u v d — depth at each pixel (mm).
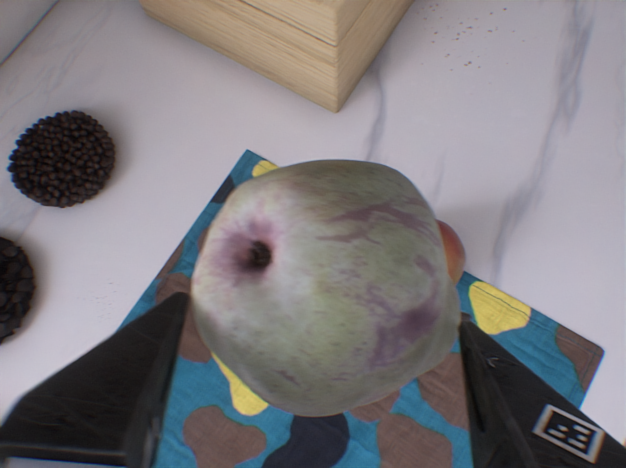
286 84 455
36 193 416
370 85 459
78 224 431
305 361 128
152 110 461
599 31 466
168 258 419
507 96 450
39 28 493
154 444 128
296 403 137
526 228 414
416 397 378
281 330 127
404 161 436
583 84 450
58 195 419
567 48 462
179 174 441
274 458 370
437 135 442
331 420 376
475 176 429
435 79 458
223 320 133
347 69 413
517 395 132
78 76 475
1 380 396
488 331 390
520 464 115
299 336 127
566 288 398
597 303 394
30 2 475
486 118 444
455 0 482
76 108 465
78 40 487
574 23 469
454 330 164
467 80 456
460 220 418
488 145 437
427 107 450
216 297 137
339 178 138
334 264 124
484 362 143
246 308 130
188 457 373
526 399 131
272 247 137
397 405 377
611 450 118
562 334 387
